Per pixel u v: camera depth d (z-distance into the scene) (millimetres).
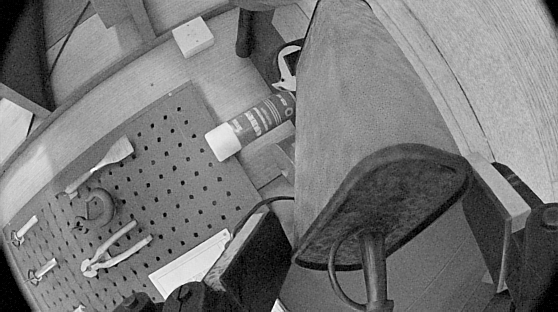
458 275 202
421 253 208
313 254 92
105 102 580
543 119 130
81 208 509
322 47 109
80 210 507
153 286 519
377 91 65
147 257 529
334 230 77
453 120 230
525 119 149
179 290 54
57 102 546
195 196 576
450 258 206
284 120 571
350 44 85
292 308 180
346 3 117
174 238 551
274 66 373
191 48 611
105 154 544
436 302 190
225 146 522
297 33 401
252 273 70
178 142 587
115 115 582
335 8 114
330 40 98
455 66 195
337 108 76
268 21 464
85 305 462
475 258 213
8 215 449
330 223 74
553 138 126
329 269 64
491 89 170
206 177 588
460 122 222
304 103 124
